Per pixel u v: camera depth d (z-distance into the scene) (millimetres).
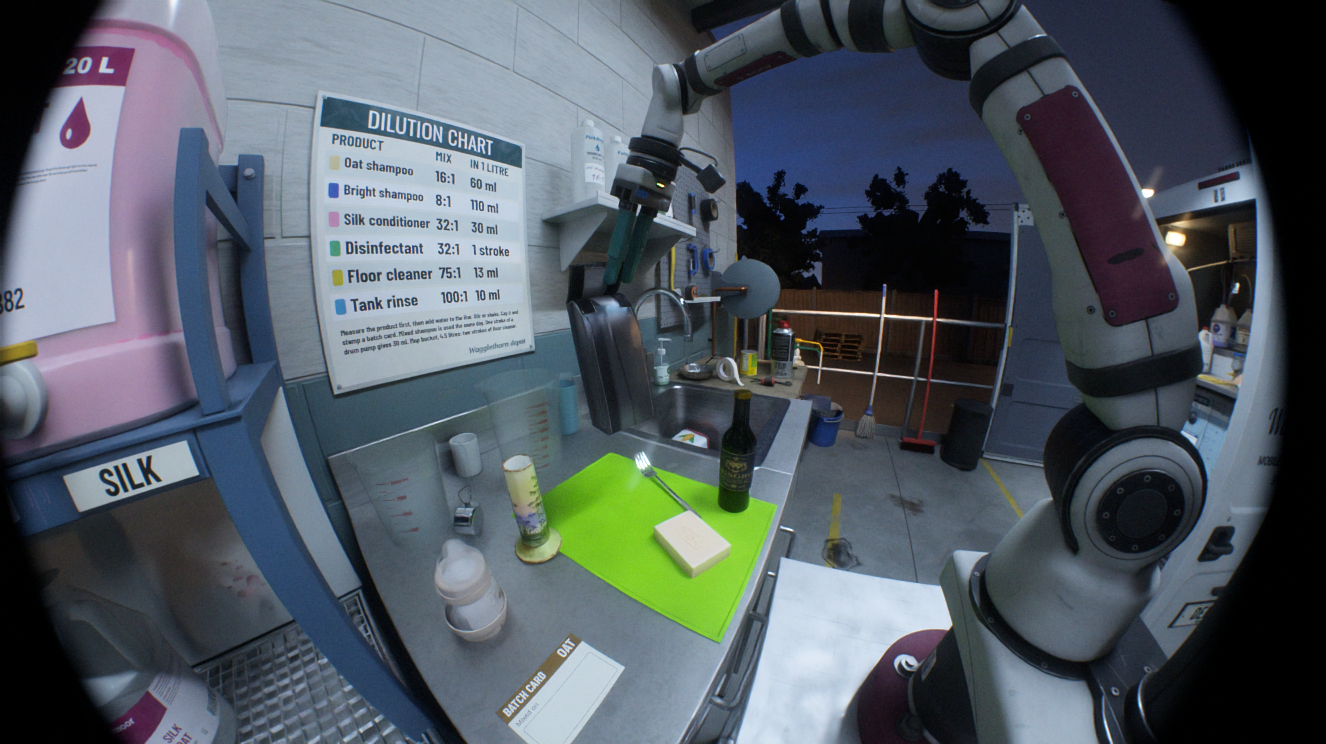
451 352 569
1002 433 1574
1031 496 1170
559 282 798
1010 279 1439
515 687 198
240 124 212
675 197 1221
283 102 252
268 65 211
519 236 669
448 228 530
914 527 1253
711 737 567
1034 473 1350
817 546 1275
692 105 292
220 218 147
